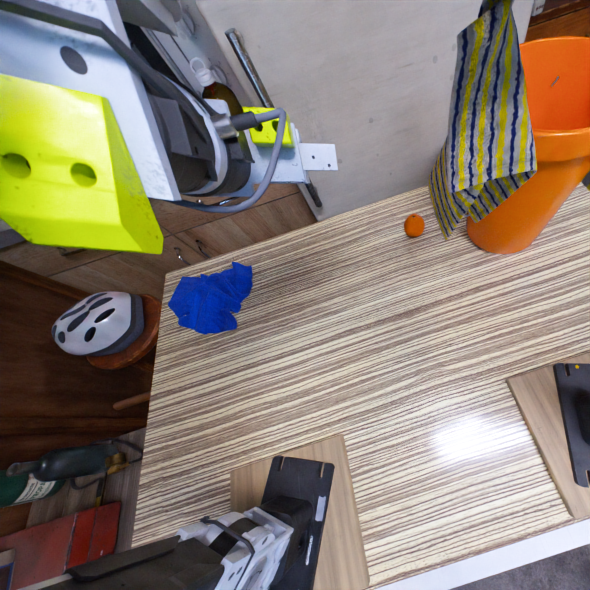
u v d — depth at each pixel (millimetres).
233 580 230
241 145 153
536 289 519
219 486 453
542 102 437
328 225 670
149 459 490
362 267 601
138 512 455
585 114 411
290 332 558
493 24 168
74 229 87
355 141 628
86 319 736
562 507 377
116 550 615
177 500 454
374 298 563
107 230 89
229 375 537
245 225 910
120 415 1050
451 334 506
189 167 118
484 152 240
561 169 344
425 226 624
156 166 96
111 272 920
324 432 465
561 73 400
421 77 551
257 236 967
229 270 652
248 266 649
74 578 157
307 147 209
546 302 505
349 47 476
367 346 520
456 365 480
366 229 646
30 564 534
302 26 436
